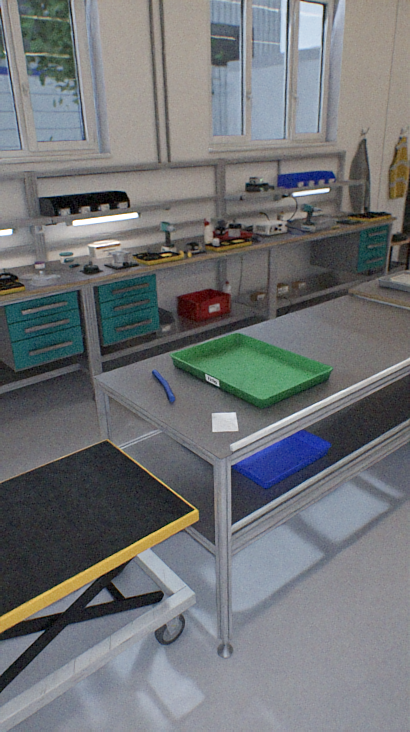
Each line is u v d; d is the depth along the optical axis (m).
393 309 2.839
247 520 1.838
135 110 4.155
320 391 1.970
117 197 4.130
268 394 1.954
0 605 1.402
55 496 1.822
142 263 3.826
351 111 5.746
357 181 5.656
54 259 4.095
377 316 2.740
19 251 3.836
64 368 3.824
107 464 1.991
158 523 1.681
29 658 1.566
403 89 6.204
